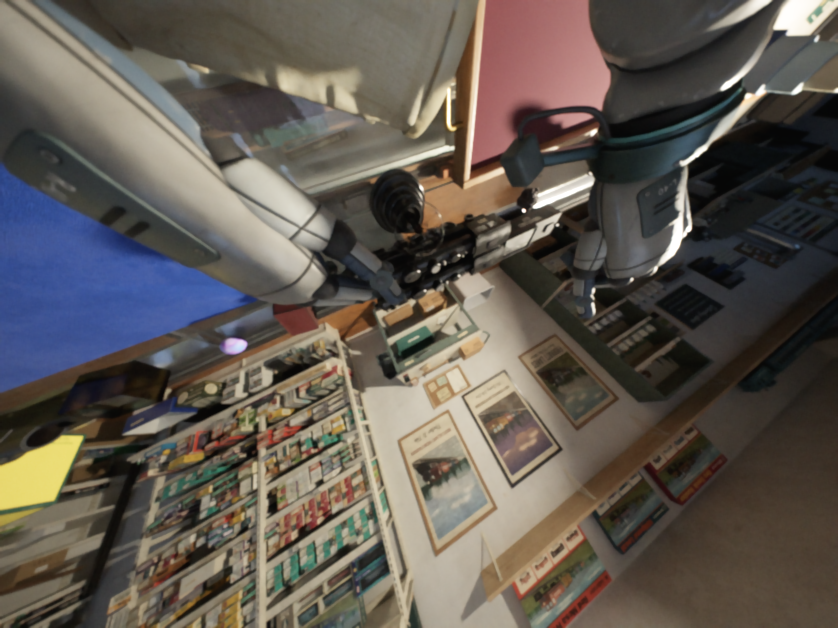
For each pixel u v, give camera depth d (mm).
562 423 1621
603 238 157
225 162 64
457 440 1613
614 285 175
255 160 70
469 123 235
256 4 73
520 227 431
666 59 85
